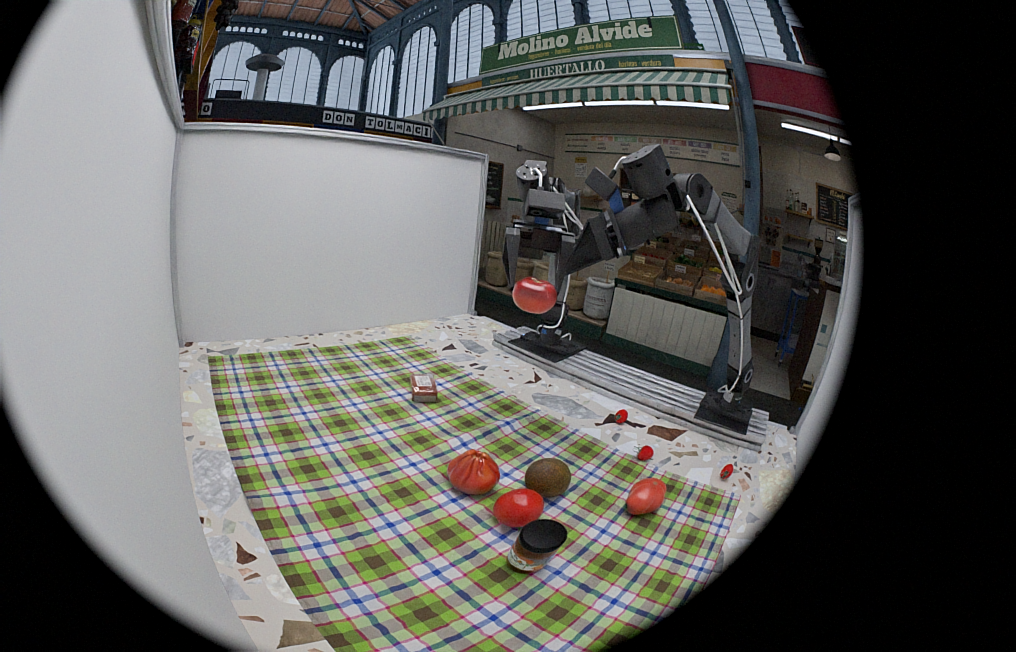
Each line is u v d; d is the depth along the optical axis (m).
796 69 0.995
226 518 0.345
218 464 0.467
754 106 1.626
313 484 0.484
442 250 1.389
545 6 6.393
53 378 0.074
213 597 0.137
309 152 1.050
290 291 1.089
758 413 0.472
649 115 4.321
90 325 0.149
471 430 0.688
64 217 0.111
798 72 0.989
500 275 4.455
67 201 0.114
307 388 0.808
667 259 2.909
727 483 0.333
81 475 0.064
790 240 2.626
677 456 0.496
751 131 1.608
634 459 0.528
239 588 0.212
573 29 3.195
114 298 0.224
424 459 0.593
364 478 0.523
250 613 0.171
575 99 2.795
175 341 0.782
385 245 1.251
